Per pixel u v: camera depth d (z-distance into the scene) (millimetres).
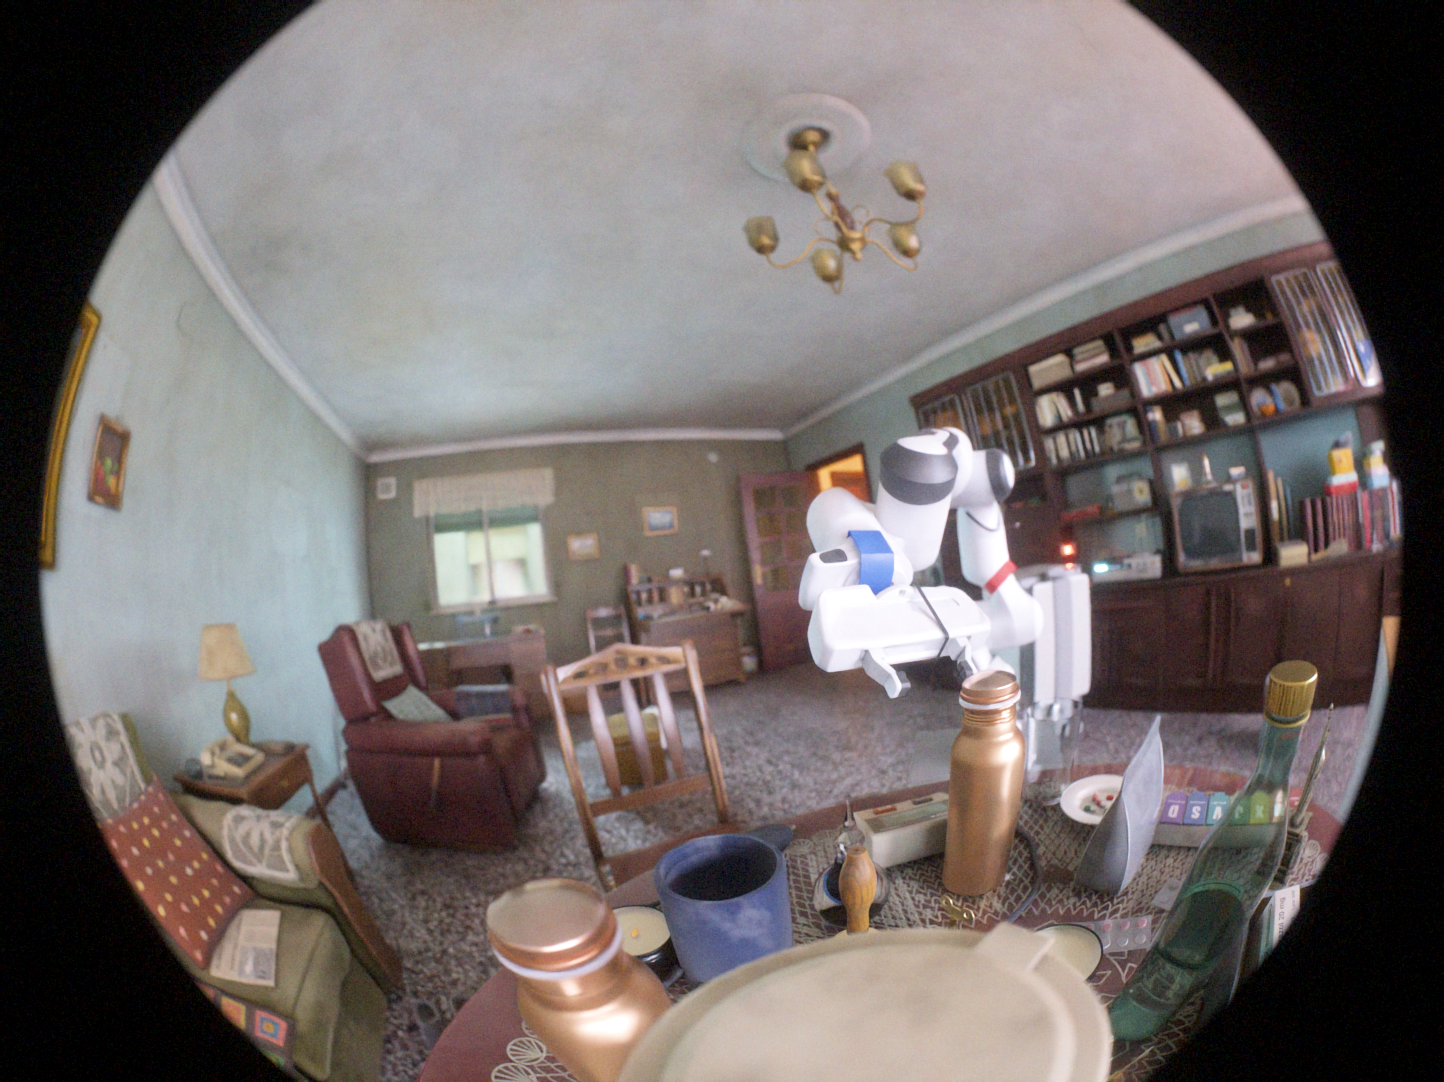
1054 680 1589
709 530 4771
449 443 3678
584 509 4257
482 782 1441
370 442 3115
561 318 2222
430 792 1396
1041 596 1618
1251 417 879
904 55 646
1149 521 1762
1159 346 1327
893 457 505
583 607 4164
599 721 991
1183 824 190
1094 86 419
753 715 3226
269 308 1085
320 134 454
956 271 2011
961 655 403
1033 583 1717
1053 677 1592
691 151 1177
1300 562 622
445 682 3120
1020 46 418
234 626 916
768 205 1537
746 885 311
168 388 546
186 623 739
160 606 575
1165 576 1505
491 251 1500
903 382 3511
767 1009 73
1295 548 653
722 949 224
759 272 2072
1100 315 1602
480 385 2776
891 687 368
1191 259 1001
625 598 4249
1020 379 2242
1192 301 1033
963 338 2823
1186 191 640
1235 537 1027
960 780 318
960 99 791
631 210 1474
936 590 461
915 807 445
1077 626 1581
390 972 503
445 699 2037
